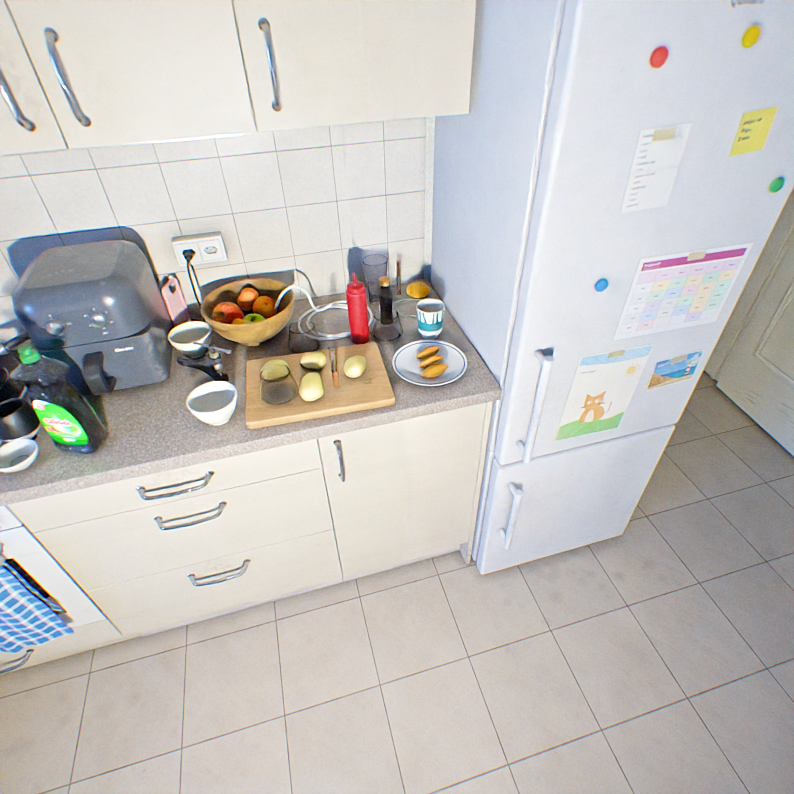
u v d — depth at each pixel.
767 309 2.233
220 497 1.264
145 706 1.519
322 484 1.342
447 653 1.618
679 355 1.286
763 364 2.283
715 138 0.911
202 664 1.608
